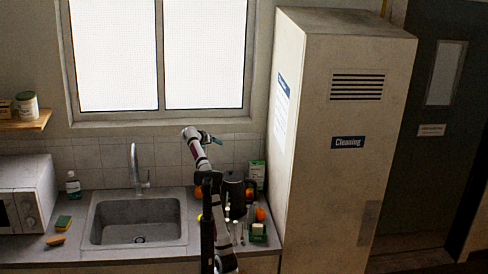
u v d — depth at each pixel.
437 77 2.746
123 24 2.154
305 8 2.126
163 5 2.148
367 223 2.192
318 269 2.287
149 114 2.390
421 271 3.279
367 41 1.722
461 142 3.019
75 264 1.937
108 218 2.408
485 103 2.897
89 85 2.268
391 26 1.914
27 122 2.015
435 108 2.832
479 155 3.067
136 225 2.452
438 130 2.926
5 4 1.890
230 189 2.237
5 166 2.094
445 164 3.086
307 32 1.684
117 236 2.355
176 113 2.417
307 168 1.960
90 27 2.127
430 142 2.963
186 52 2.287
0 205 1.943
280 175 2.159
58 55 2.058
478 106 2.897
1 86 2.068
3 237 2.013
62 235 2.026
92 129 2.277
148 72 2.299
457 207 3.328
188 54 2.294
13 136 2.205
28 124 1.997
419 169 3.059
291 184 1.986
